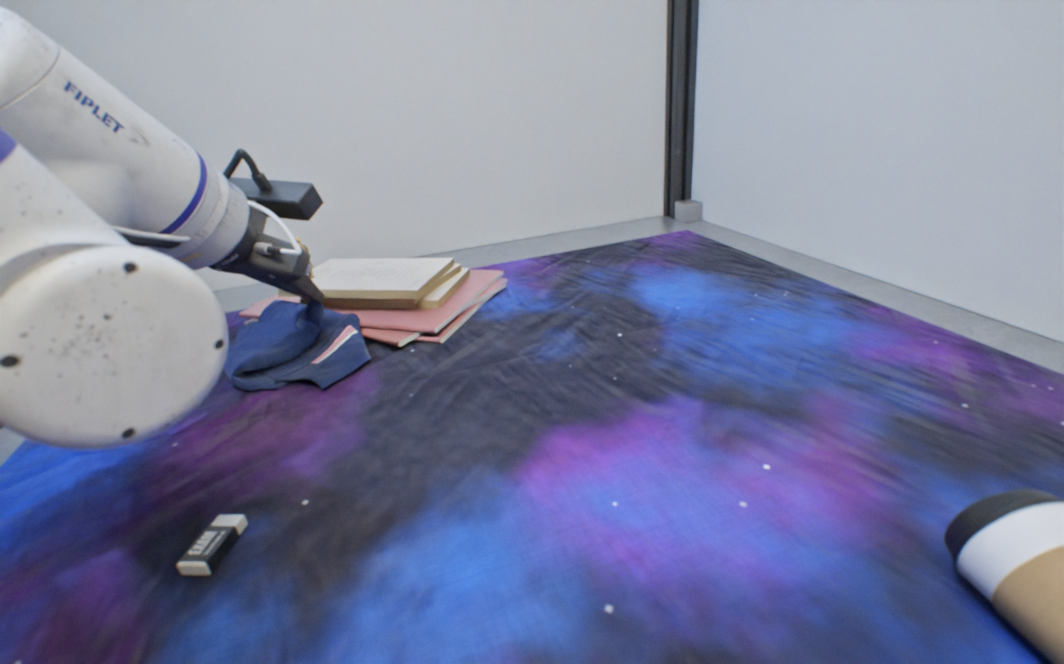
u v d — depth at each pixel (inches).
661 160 40.99
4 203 8.24
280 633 12.02
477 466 16.68
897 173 25.23
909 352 20.72
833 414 17.59
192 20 28.97
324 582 13.18
